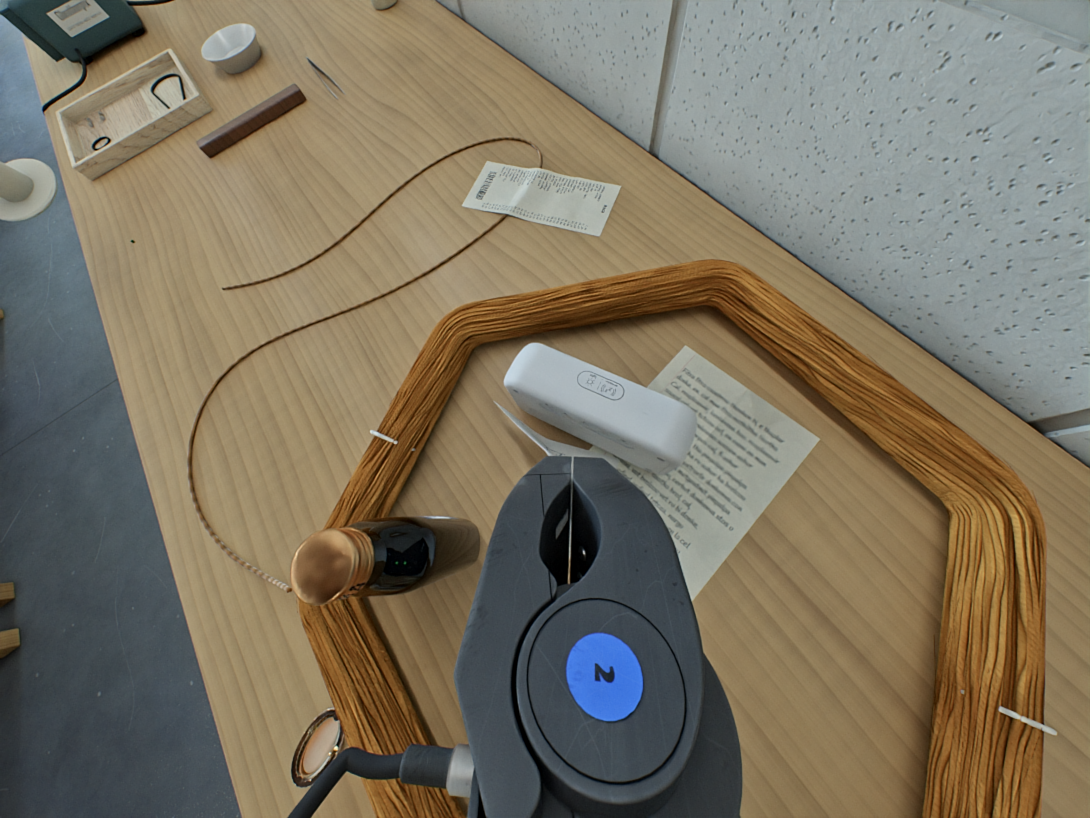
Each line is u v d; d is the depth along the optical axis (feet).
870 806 0.685
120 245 1.512
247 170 1.569
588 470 0.530
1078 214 0.618
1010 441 0.856
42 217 6.278
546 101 1.467
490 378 1.086
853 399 0.848
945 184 0.730
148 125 1.668
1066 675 0.710
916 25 0.634
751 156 1.019
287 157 1.563
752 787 0.715
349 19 1.876
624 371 1.039
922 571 0.795
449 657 0.857
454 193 1.362
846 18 0.699
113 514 4.182
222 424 1.154
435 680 0.845
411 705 0.800
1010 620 0.663
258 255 1.387
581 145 1.360
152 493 1.104
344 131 1.572
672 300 0.999
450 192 1.366
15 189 1.155
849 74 0.745
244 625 0.941
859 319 1.001
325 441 1.087
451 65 1.630
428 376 0.981
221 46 1.869
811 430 0.921
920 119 0.702
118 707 3.484
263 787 0.819
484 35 1.693
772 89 0.875
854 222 0.909
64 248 5.916
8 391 5.029
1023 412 0.866
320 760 0.814
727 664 0.785
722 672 0.781
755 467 0.908
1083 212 0.612
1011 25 0.560
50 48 1.992
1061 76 0.551
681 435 0.711
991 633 0.661
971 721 0.635
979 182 0.690
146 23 2.160
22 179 1.165
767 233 1.129
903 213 0.816
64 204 6.321
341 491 1.029
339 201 1.429
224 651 0.926
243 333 1.268
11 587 4.017
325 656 0.779
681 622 0.312
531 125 1.431
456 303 1.193
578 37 1.252
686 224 1.180
